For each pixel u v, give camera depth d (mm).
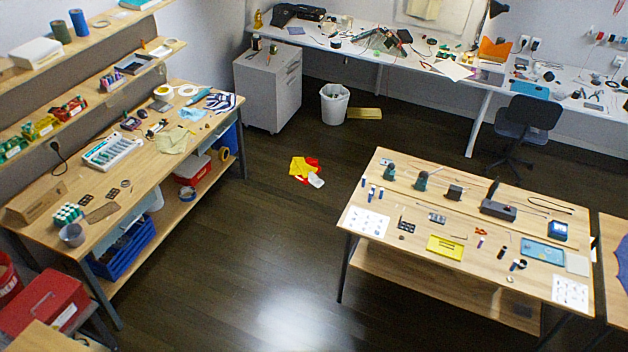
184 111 2695
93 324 2049
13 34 1920
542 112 2995
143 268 2760
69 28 2159
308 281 2741
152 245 2629
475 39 3690
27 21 1961
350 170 3540
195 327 2480
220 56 3549
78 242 1927
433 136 3932
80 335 2272
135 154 2431
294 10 3958
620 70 3379
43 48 1872
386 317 2578
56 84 2205
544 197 2312
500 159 3565
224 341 2426
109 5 2360
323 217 3148
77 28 2061
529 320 2206
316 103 4251
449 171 2436
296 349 2410
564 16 3303
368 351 2419
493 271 1942
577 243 2068
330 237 3013
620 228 2168
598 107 3034
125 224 2170
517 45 3580
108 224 2050
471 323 2571
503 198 2293
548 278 1926
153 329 2460
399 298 2678
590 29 3283
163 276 2723
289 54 3556
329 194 3325
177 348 2385
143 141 2520
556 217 2206
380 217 2156
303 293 2676
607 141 3778
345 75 4458
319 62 4487
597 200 3400
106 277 2416
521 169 3641
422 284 2341
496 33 3588
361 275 2791
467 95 4047
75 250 1931
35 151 2211
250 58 3458
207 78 3472
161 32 2810
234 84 3904
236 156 3303
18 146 1882
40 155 2246
